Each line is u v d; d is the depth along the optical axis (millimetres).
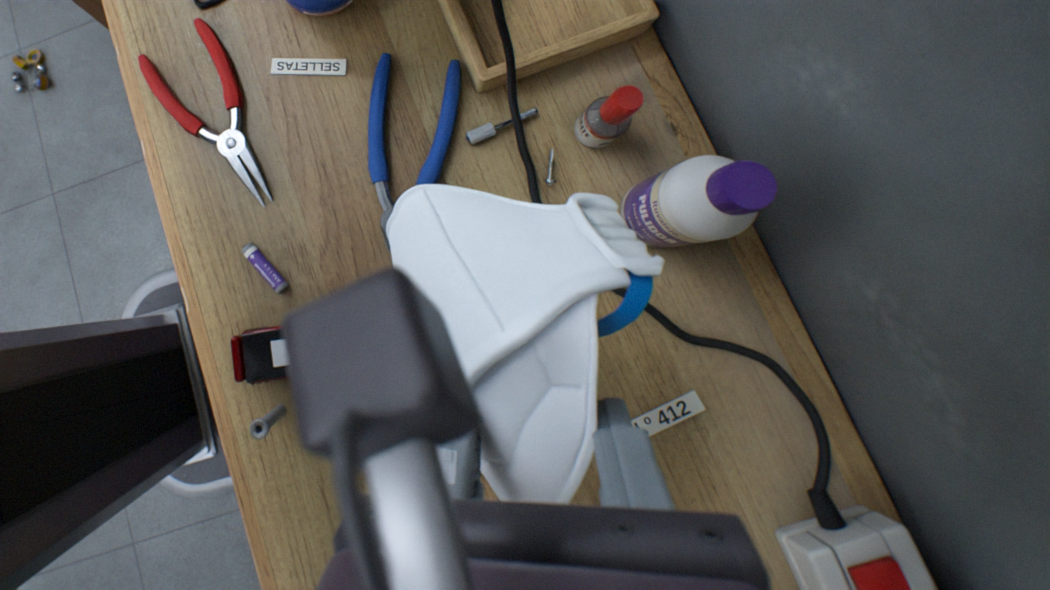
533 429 212
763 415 377
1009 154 222
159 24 491
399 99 449
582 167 420
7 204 1427
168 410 909
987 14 212
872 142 281
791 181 347
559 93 432
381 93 438
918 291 286
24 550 556
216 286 444
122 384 806
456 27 425
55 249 1387
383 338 88
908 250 283
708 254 398
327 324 94
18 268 1393
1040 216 219
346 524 74
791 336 382
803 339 381
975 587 320
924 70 243
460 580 87
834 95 293
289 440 416
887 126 270
